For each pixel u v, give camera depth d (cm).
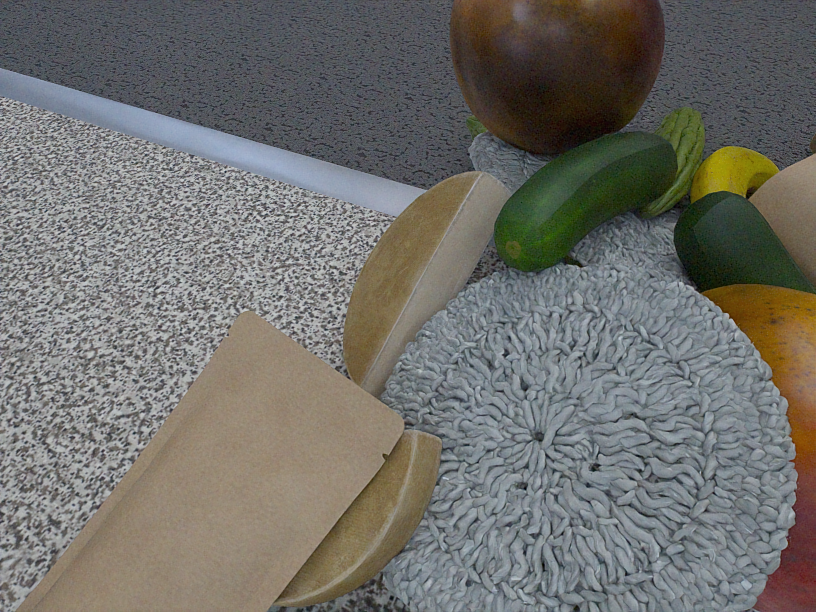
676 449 20.9
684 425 21.3
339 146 49.1
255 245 41.7
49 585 24.8
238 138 50.1
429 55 58.6
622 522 20.6
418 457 22.9
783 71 54.8
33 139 50.8
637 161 31.0
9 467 31.3
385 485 22.7
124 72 57.9
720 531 19.1
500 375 26.2
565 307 26.5
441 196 32.4
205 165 47.9
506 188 31.6
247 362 26.8
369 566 22.5
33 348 36.3
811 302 23.6
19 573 27.8
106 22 65.0
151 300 38.6
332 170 46.8
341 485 22.8
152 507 23.0
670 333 23.3
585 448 22.9
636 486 21.0
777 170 40.8
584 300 26.2
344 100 53.7
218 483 23.2
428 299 30.9
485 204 31.1
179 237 42.4
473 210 30.9
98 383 34.5
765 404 20.3
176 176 47.0
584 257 31.3
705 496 19.8
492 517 23.1
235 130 51.0
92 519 25.7
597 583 20.0
